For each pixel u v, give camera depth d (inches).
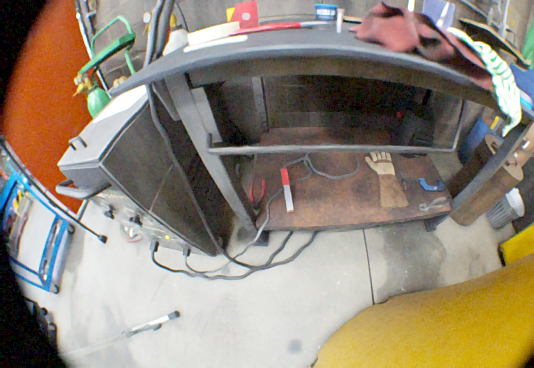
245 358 18.39
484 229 29.52
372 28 6.31
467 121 41.71
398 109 42.22
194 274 27.82
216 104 28.98
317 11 21.32
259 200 29.10
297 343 20.81
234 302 25.57
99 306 16.70
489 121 36.36
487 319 3.37
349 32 9.77
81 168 7.79
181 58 6.68
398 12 5.38
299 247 32.95
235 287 27.51
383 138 39.47
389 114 43.76
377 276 27.99
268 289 27.56
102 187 8.45
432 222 31.79
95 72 21.13
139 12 18.61
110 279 22.86
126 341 13.97
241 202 20.47
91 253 25.52
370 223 26.56
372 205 28.20
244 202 21.47
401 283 26.27
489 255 24.46
